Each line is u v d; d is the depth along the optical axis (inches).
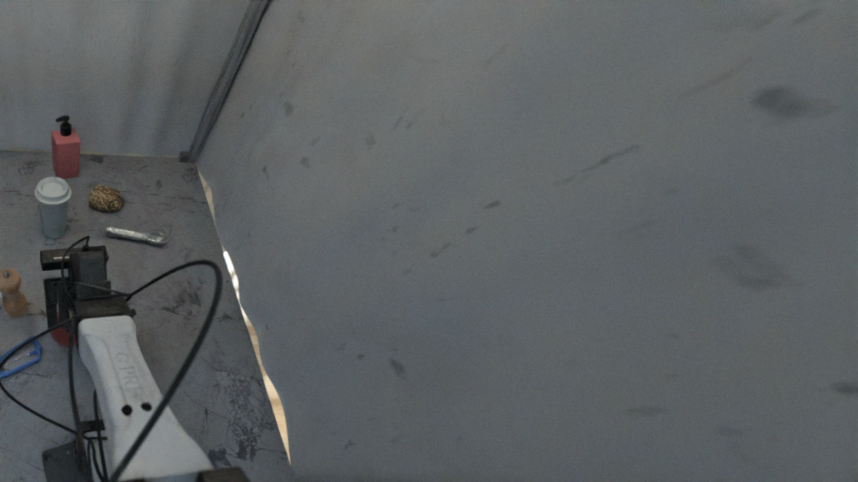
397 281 14.95
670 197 8.22
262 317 25.49
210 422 22.38
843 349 6.32
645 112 8.70
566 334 9.98
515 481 10.58
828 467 6.29
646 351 8.53
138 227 33.28
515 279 11.06
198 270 30.14
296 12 23.23
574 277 9.83
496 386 11.46
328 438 18.40
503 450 10.95
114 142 39.09
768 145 7.07
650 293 8.57
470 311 12.33
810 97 6.67
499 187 11.67
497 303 11.56
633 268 8.82
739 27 7.54
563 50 10.08
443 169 13.33
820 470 6.35
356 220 17.12
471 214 12.42
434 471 12.89
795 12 6.94
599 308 9.39
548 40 10.35
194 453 7.19
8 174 38.02
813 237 6.71
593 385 9.30
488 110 11.84
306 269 20.69
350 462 16.67
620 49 9.14
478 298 12.06
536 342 10.61
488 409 11.56
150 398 8.78
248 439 21.79
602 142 9.38
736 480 7.13
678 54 8.31
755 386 7.08
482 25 12.30
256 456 21.20
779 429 6.76
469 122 12.38
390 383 15.36
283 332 22.87
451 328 12.96
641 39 8.82
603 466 8.89
